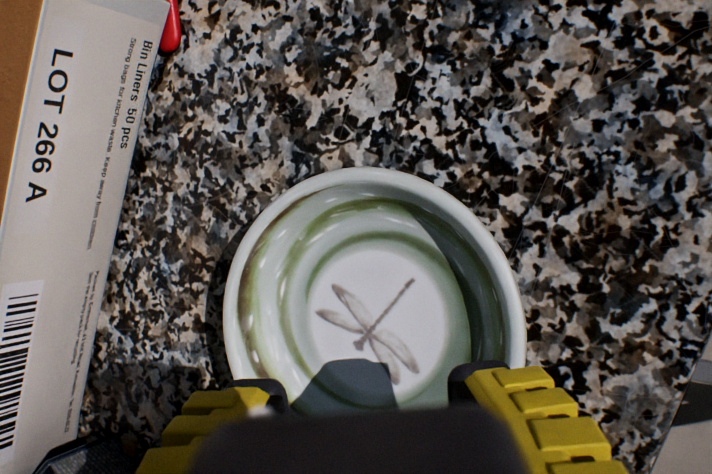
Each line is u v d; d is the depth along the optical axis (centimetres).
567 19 18.1
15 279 20.9
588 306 18.1
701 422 91.4
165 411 24.5
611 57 17.6
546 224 18.5
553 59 18.3
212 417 11.9
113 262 25.4
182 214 23.9
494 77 19.0
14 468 23.5
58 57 19.6
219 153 23.1
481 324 18.2
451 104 19.6
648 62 17.2
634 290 17.5
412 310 19.3
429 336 19.2
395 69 20.3
